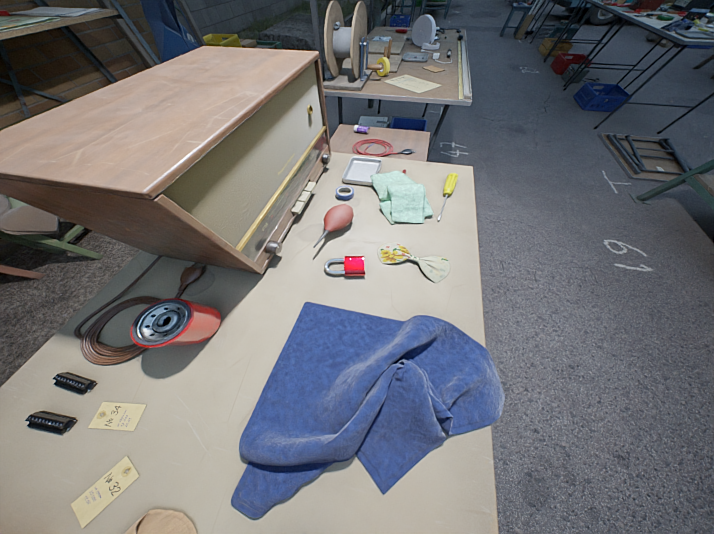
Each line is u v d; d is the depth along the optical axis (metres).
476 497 0.255
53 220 1.018
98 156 0.211
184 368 0.335
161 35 1.473
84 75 1.403
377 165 0.631
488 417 0.295
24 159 0.209
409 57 1.248
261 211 0.372
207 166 0.244
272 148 0.357
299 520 0.246
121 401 0.312
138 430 0.293
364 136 0.973
